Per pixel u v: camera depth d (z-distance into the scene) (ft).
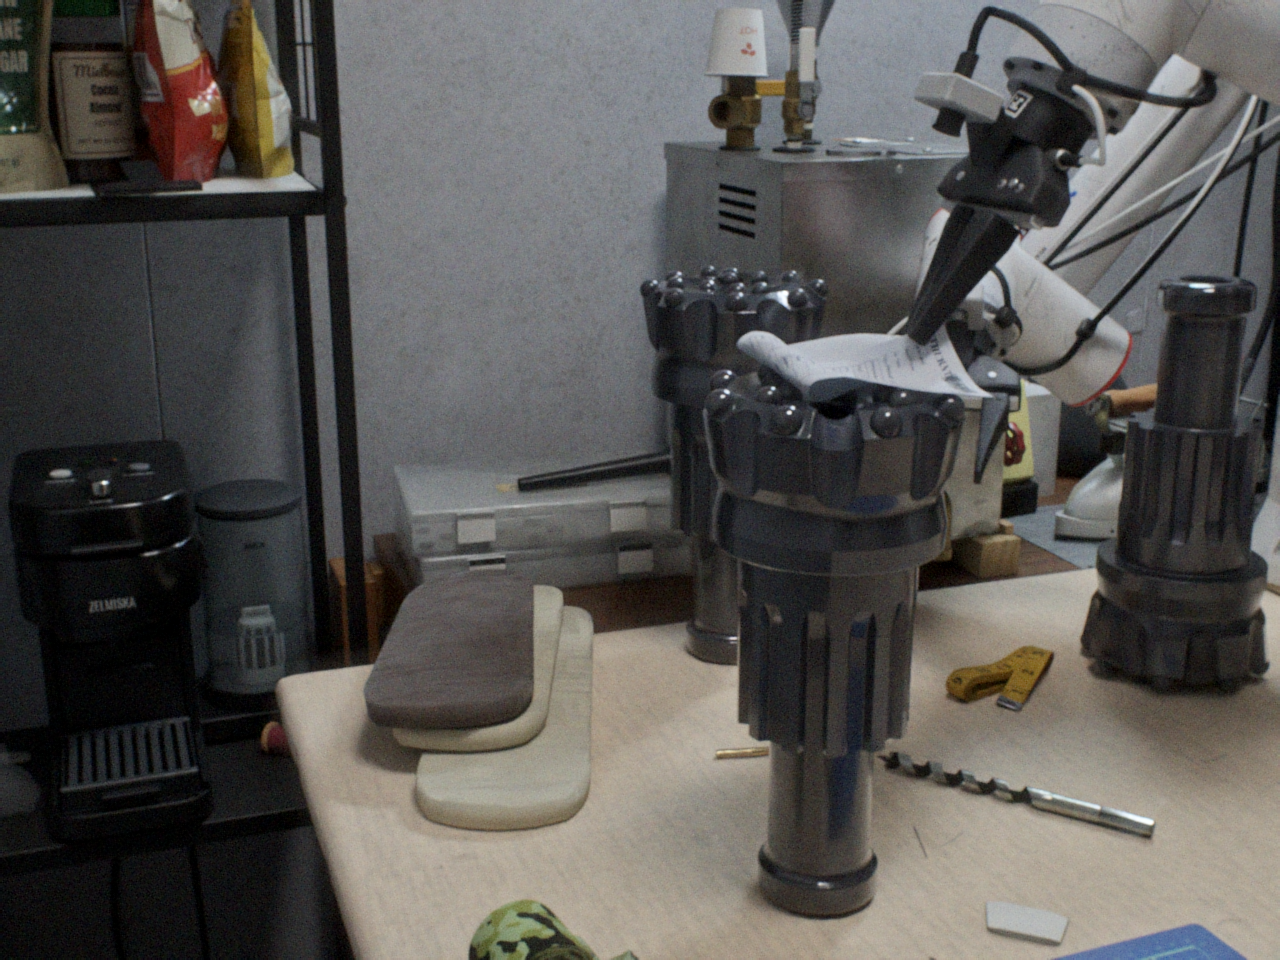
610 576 5.080
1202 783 3.598
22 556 4.361
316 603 5.388
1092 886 3.162
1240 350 3.960
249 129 4.496
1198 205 3.935
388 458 5.538
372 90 5.187
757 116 4.940
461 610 4.175
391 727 3.603
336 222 4.246
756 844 3.329
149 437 5.235
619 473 5.025
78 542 4.295
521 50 5.321
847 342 2.990
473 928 3.015
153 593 4.411
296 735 3.904
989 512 5.068
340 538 5.554
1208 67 2.829
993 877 3.197
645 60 5.478
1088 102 2.682
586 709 3.861
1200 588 3.978
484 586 4.357
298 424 5.396
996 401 3.684
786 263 4.589
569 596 4.897
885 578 2.811
